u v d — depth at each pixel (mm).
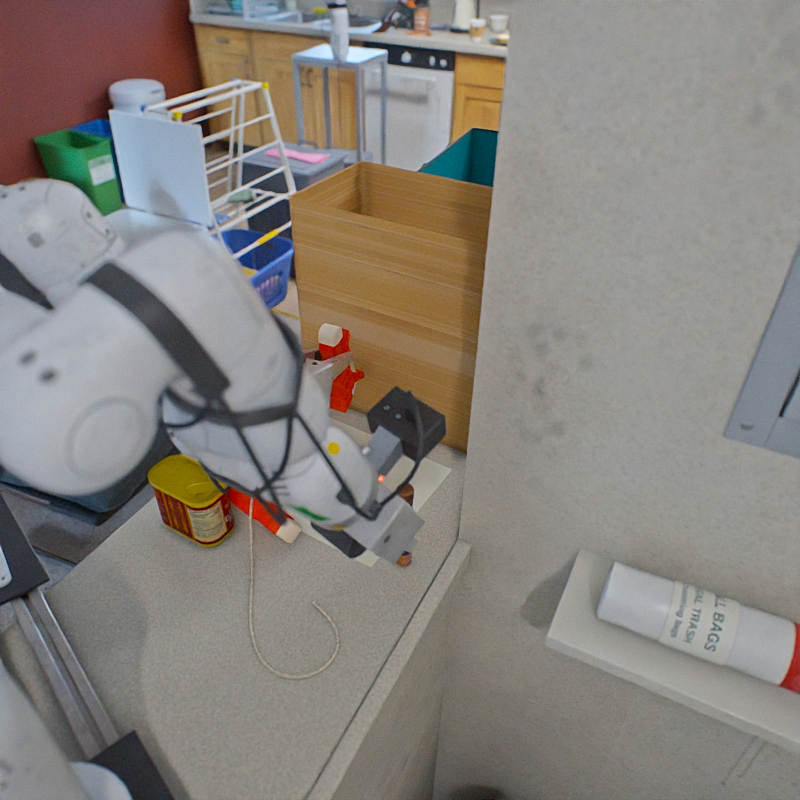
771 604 692
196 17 4441
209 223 2544
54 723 661
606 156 527
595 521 741
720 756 862
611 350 618
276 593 788
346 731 661
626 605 654
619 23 475
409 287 882
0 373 322
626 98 499
